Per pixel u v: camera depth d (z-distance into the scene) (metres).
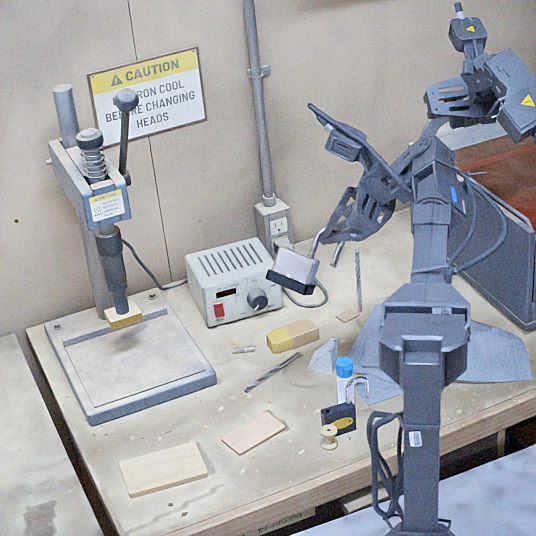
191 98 1.847
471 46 1.477
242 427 1.624
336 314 1.865
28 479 1.571
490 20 2.039
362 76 1.976
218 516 1.475
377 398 1.657
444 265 1.229
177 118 1.853
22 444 1.641
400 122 2.060
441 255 1.256
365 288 1.925
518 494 1.529
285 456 1.569
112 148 1.832
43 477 1.572
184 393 1.706
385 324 1.181
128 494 1.528
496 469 1.580
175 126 1.859
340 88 1.968
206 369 1.720
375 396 1.662
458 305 1.195
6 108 1.717
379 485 1.593
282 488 1.512
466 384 1.668
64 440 2.071
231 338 1.833
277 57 1.884
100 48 1.739
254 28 1.810
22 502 1.529
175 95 1.831
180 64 1.809
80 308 1.950
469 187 1.344
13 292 1.877
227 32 1.822
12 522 1.494
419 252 1.265
